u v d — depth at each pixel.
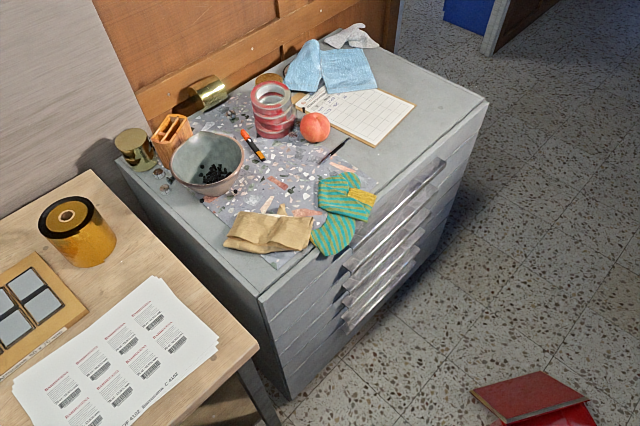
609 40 3.036
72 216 0.911
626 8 3.284
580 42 3.033
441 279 1.936
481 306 1.853
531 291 1.890
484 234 2.077
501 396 1.546
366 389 1.658
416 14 3.324
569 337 1.763
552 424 1.558
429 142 1.190
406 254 1.560
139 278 0.953
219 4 1.215
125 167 1.161
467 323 1.808
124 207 1.077
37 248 1.009
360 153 1.171
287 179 1.117
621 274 1.930
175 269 0.965
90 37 0.998
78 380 0.821
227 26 1.275
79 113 1.079
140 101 1.183
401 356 1.731
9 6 0.859
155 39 1.135
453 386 1.657
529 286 1.905
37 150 1.055
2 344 0.847
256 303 0.950
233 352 0.847
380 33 1.873
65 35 0.959
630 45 2.992
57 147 1.087
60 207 0.928
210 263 1.066
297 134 1.195
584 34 3.091
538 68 2.866
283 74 1.391
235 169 1.078
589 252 2.003
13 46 0.900
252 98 1.157
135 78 1.155
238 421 1.399
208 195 1.047
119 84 1.112
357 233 1.068
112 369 0.832
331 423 1.589
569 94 2.695
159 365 0.834
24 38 0.906
